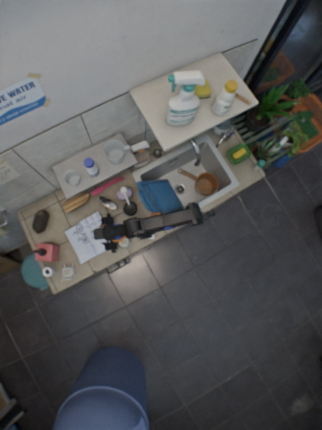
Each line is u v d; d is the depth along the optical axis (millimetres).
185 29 834
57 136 982
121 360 1678
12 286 2019
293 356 1982
